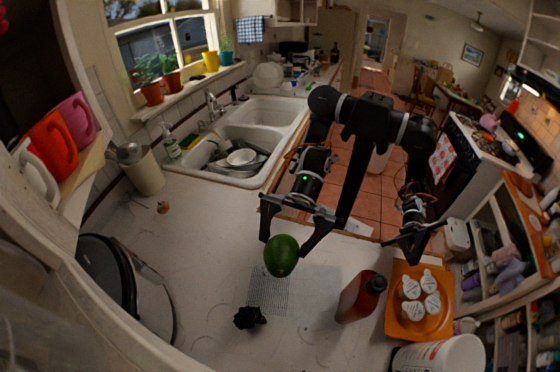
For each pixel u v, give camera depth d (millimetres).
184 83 833
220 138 982
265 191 689
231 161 905
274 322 421
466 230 1204
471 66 2607
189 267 509
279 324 418
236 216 622
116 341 84
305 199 371
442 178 1375
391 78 4588
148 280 353
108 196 592
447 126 1420
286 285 481
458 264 1270
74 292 100
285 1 1422
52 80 229
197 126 1012
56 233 134
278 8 1365
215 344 382
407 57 3219
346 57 2420
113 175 611
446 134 1420
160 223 605
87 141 253
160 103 664
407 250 379
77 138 229
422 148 456
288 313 435
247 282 487
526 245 738
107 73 439
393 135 482
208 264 517
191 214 629
